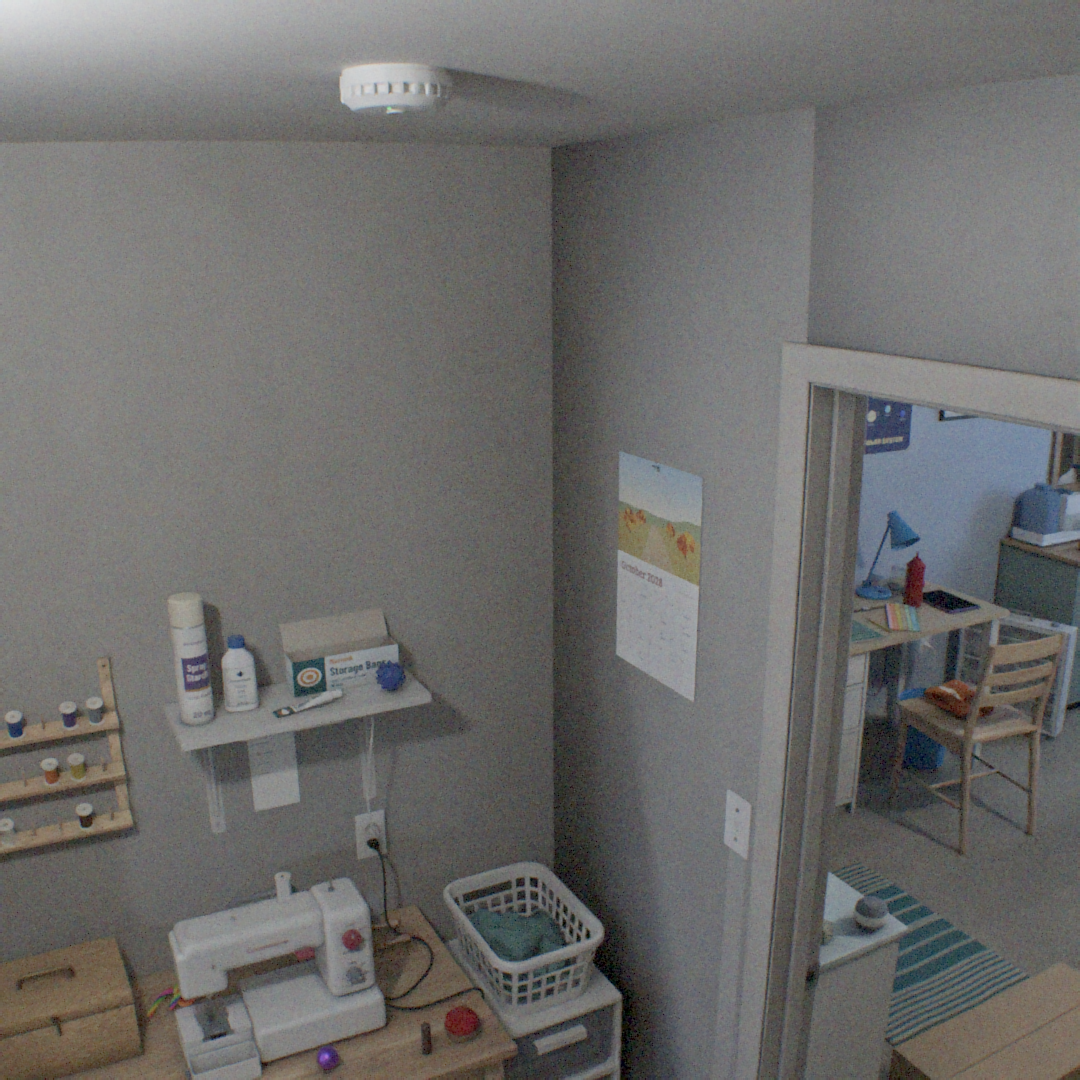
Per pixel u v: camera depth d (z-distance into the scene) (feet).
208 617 6.918
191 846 7.228
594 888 8.114
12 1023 5.993
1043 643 12.379
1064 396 3.920
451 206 7.020
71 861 6.854
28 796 6.464
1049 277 3.949
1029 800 13.238
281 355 6.740
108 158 5.986
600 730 7.703
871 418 15.029
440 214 6.999
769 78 4.124
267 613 7.100
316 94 4.481
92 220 6.030
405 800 7.932
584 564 7.599
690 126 5.830
